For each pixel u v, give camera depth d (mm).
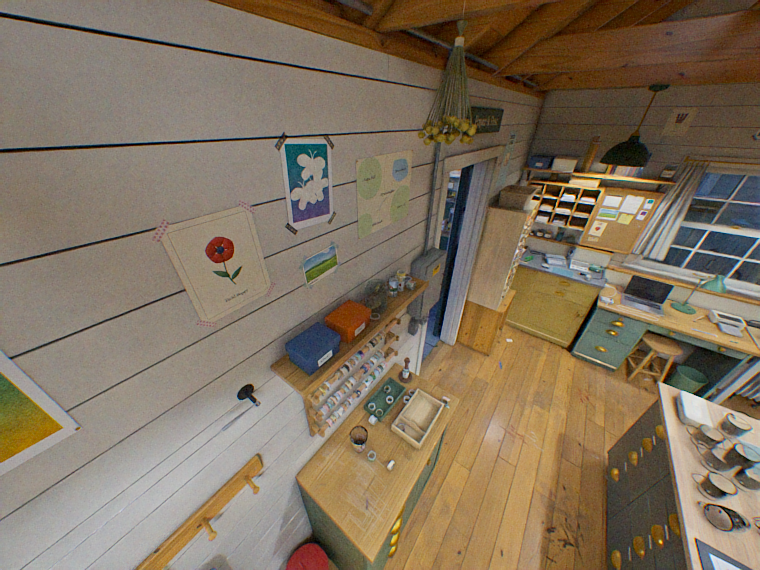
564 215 2994
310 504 1268
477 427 2305
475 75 1323
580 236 2993
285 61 585
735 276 2874
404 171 1101
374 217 1040
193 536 813
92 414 518
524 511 1820
